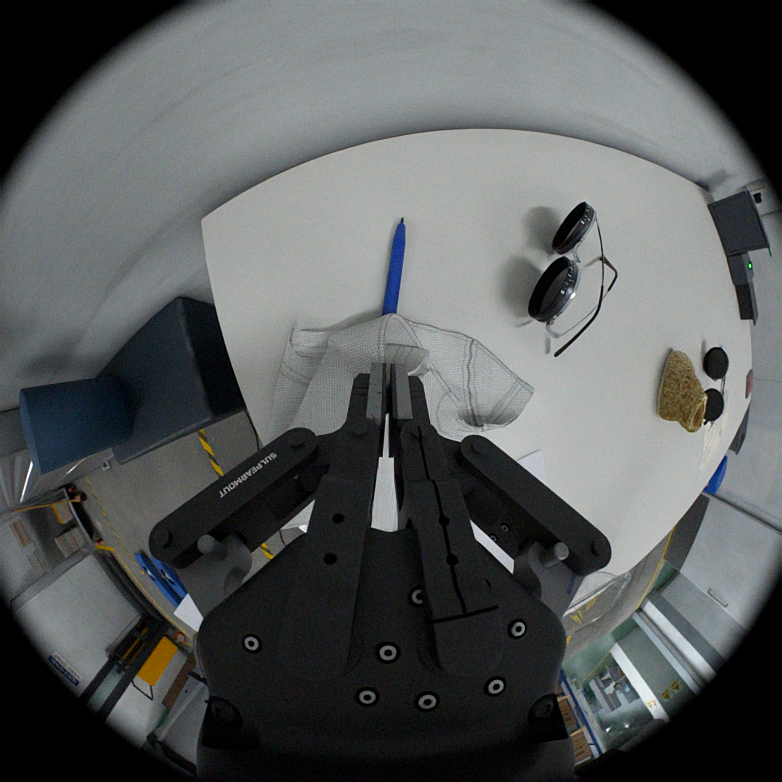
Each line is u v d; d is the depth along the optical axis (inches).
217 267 6.41
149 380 10.80
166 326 10.41
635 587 50.85
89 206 2.26
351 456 2.56
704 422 6.92
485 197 6.14
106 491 42.86
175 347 10.58
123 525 44.45
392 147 5.88
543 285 6.28
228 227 6.22
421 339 6.51
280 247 6.38
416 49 2.24
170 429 11.17
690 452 7.48
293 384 6.55
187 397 10.93
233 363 6.81
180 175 4.00
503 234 6.32
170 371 10.74
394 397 3.45
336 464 2.46
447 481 2.18
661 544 47.42
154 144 2.35
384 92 3.90
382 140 5.83
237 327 6.68
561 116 4.44
